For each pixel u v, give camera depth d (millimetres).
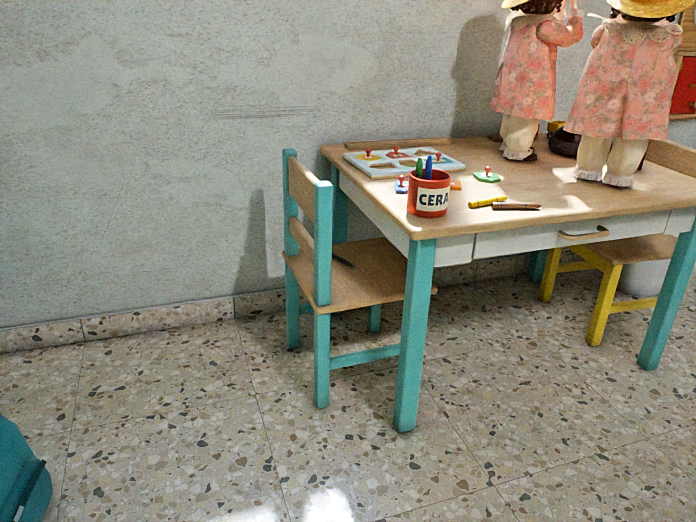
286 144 1379
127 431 1134
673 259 1262
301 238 1164
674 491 1038
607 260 1359
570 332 1533
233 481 1029
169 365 1338
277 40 1262
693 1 967
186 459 1073
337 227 1445
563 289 1760
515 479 1055
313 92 1344
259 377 1309
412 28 1358
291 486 1023
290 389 1274
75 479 1017
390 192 1077
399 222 957
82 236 1305
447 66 1435
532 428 1184
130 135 1243
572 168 1279
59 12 1093
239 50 1243
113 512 956
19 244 1263
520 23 1186
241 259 1477
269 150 1371
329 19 1280
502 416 1215
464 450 1120
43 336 1368
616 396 1288
